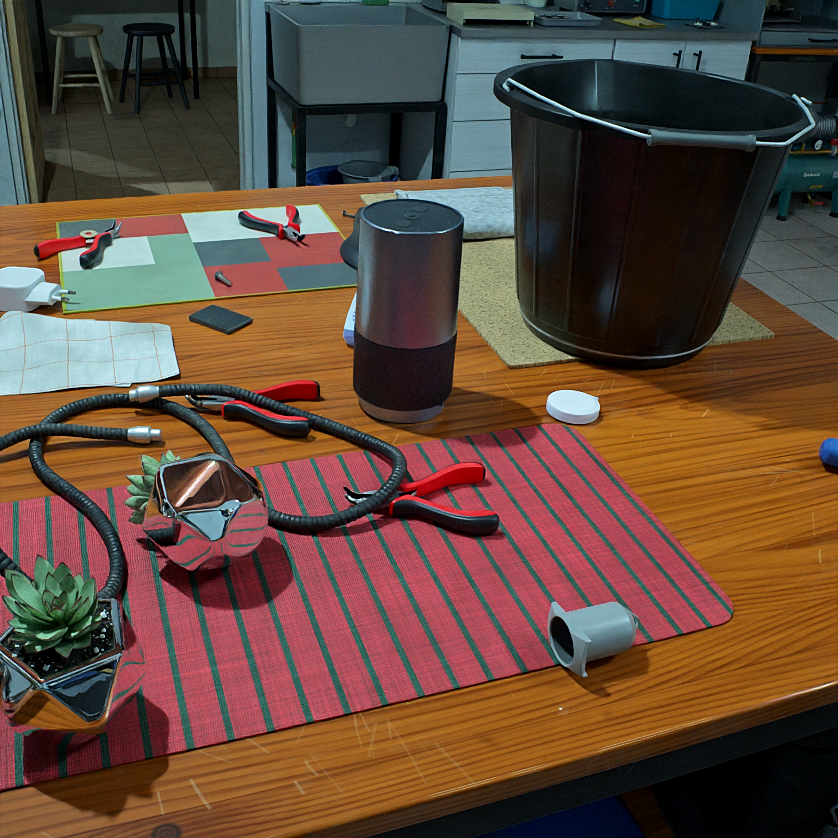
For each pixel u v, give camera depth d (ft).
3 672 1.734
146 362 3.199
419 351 2.826
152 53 19.927
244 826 1.731
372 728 1.946
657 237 3.016
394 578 2.339
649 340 3.266
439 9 11.697
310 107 10.846
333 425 2.876
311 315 3.604
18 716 1.728
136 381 3.091
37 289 3.480
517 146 3.209
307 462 2.749
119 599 2.217
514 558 2.431
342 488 2.650
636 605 2.302
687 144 2.726
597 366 3.379
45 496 2.549
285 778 1.827
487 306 3.728
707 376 3.363
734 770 2.887
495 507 2.614
